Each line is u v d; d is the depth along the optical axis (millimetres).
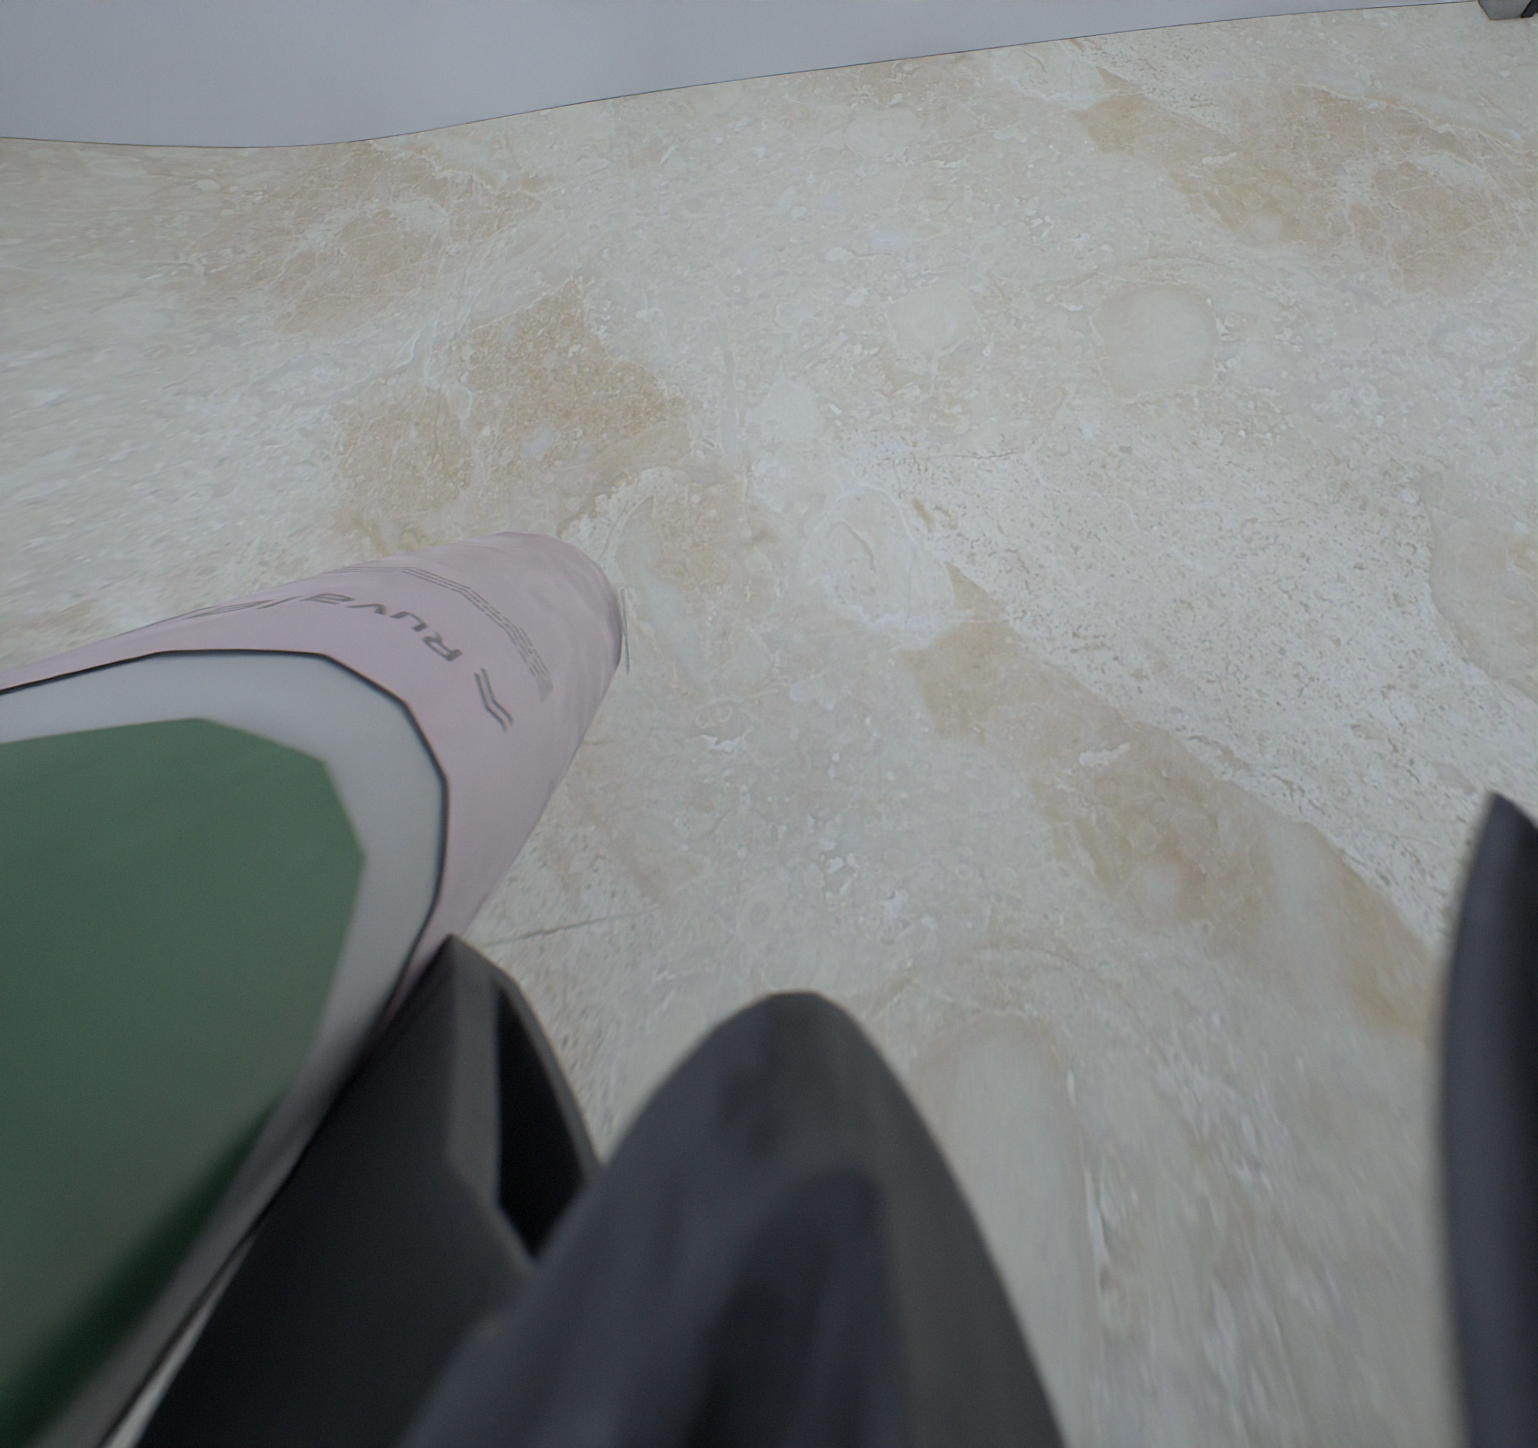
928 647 453
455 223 627
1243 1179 351
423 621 97
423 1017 75
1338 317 545
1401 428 503
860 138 648
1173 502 488
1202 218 592
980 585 469
